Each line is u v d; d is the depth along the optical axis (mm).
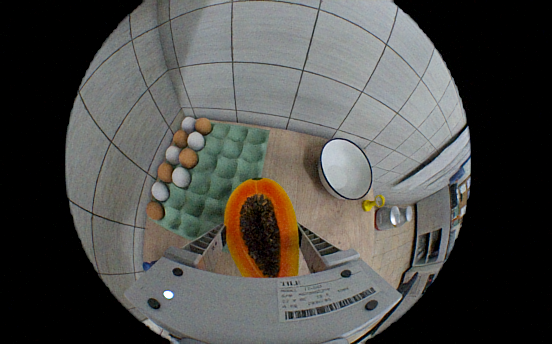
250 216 155
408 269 626
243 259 115
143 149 230
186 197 253
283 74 250
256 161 332
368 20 76
